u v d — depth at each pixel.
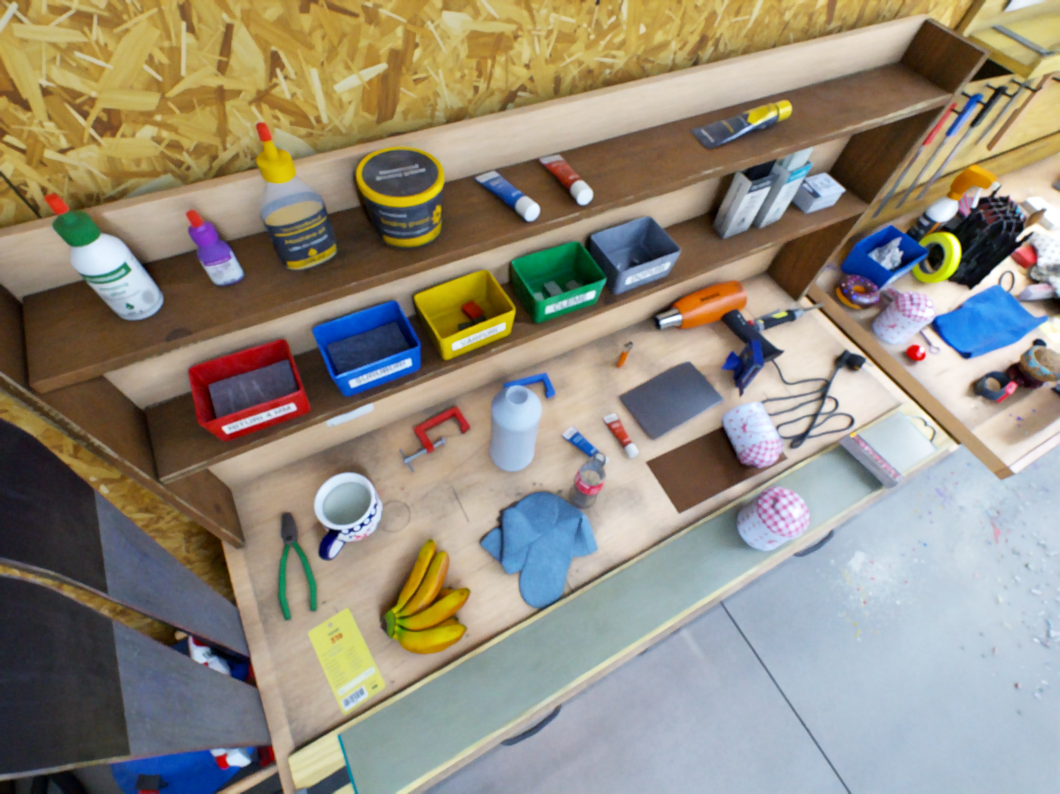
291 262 0.548
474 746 0.763
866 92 0.849
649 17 0.656
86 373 0.485
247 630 0.837
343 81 0.542
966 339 1.276
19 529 0.362
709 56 0.752
